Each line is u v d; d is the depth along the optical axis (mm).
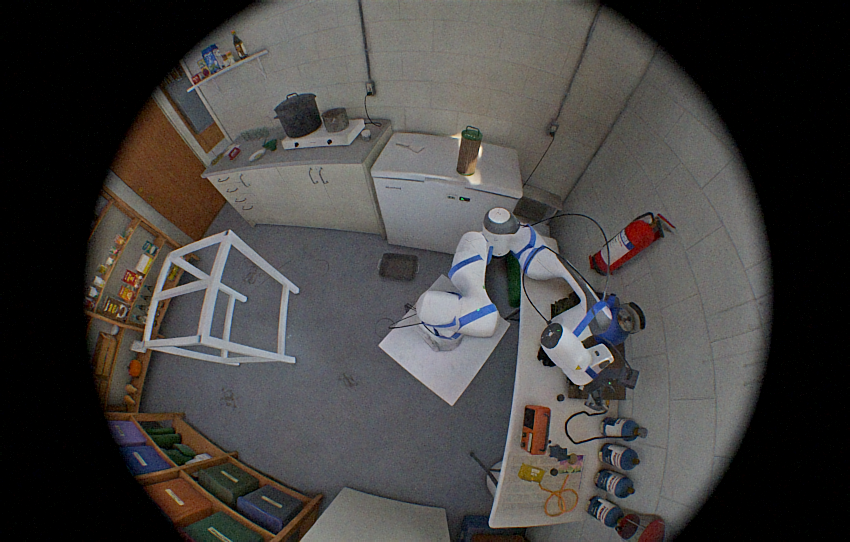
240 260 1883
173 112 1004
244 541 477
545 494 630
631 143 799
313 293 1750
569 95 865
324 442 1305
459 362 900
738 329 292
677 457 380
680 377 492
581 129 1055
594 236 1230
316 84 1044
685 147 455
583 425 740
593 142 1103
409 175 1148
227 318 1430
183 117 1174
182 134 1249
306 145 1163
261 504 799
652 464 470
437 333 777
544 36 603
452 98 1114
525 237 625
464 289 650
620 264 882
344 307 1709
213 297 793
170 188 1371
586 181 1325
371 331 1640
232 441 1217
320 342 1593
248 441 1239
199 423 1226
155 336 1363
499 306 1736
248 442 1236
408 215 1496
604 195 1114
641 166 756
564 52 648
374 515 909
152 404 1192
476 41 732
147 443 633
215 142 1779
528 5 469
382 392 1470
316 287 1772
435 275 1831
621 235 802
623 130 843
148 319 698
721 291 371
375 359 1560
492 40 707
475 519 1055
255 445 1235
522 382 823
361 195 1447
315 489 1152
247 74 859
